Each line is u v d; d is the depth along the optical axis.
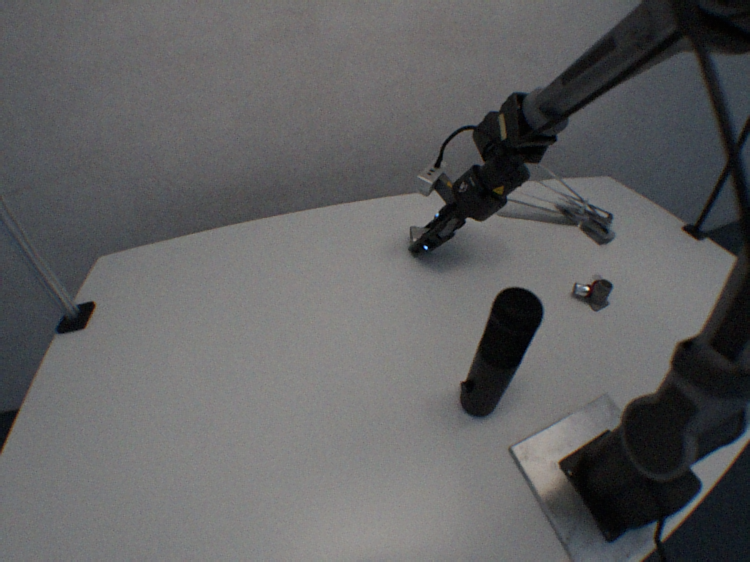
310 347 0.393
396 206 0.682
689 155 1.340
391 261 0.531
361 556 0.212
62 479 0.224
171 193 0.707
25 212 0.558
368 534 0.227
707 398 0.125
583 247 0.571
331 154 0.802
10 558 0.154
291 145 0.751
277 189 0.811
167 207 0.724
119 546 0.190
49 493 0.209
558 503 0.230
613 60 0.180
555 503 0.230
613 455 0.204
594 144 1.064
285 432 0.304
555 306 0.445
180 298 0.458
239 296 0.464
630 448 0.177
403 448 0.293
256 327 0.417
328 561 0.208
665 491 0.162
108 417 0.291
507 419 0.313
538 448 0.276
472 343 0.397
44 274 0.337
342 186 0.870
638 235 0.617
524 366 0.366
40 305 0.713
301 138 0.748
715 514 0.634
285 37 0.583
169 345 0.384
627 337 0.390
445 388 0.347
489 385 0.273
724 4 0.084
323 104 0.712
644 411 0.168
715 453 0.241
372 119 0.776
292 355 0.383
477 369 0.276
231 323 0.421
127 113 0.552
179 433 0.290
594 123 0.998
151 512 0.221
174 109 0.592
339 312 0.441
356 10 0.589
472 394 0.296
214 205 0.773
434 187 0.460
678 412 0.140
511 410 0.321
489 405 0.296
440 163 0.463
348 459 0.284
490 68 0.770
